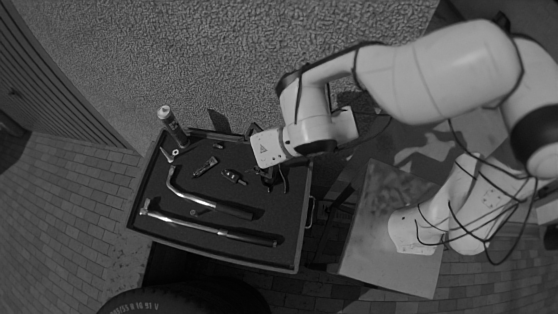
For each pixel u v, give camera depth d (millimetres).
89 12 426
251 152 858
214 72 639
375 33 428
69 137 1781
